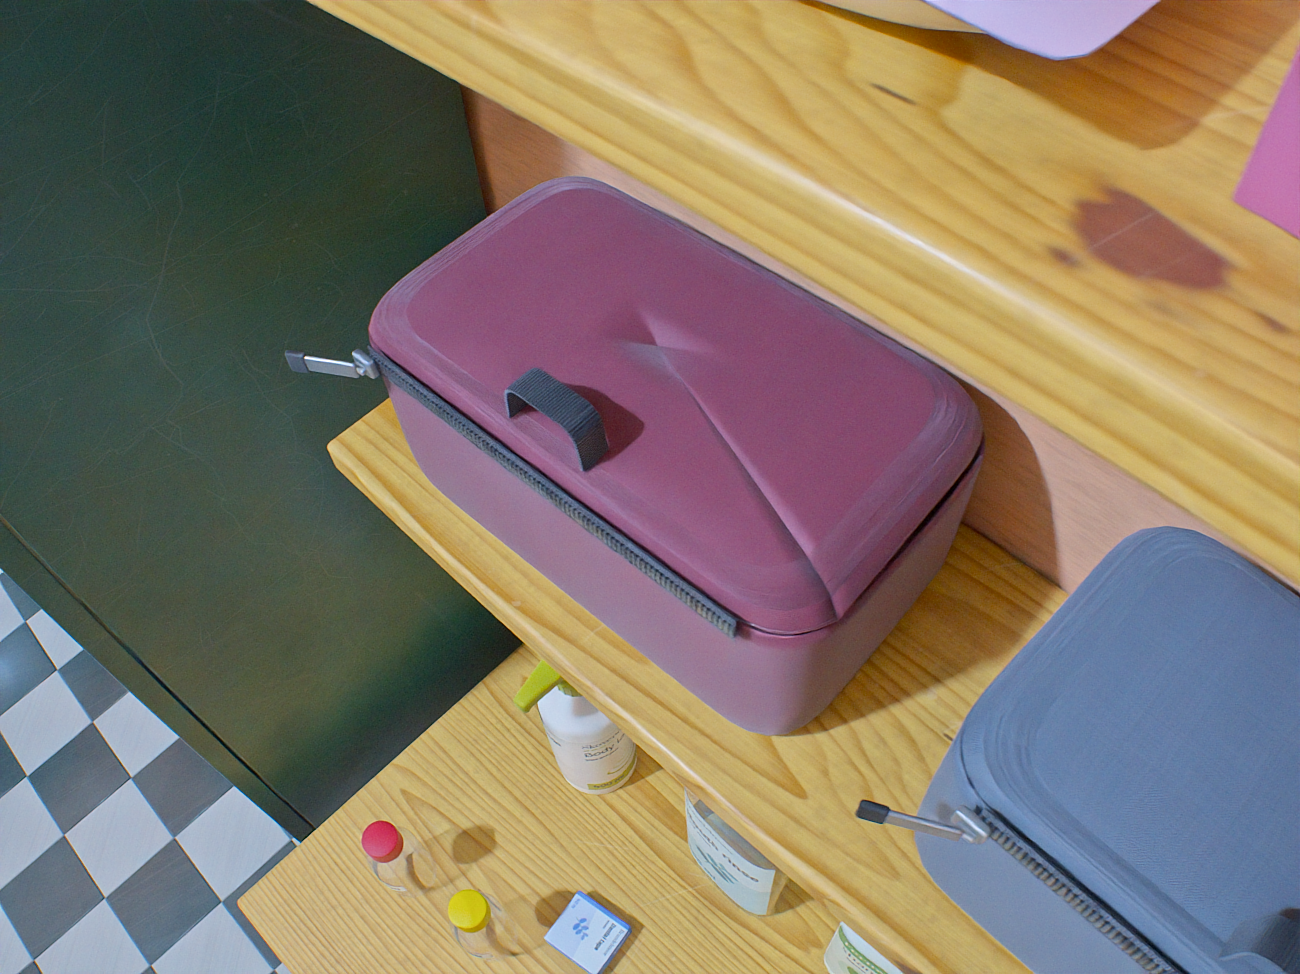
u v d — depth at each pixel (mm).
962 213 152
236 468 605
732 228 177
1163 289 142
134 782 1712
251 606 683
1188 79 174
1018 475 462
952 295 150
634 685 463
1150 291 141
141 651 623
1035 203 153
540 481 395
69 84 401
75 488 519
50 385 475
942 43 180
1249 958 275
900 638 473
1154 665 331
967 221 151
